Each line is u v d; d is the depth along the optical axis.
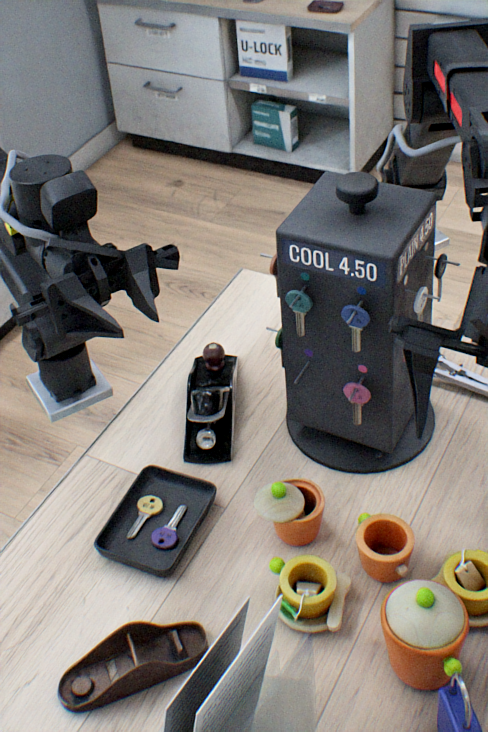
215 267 2.957
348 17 2.899
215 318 1.301
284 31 3.076
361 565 0.963
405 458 1.065
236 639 0.726
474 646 0.882
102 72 3.499
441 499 1.022
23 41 3.092
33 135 3.231
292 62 3.300
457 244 2.955
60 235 0.966
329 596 0.896
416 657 0.813
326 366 1.022
